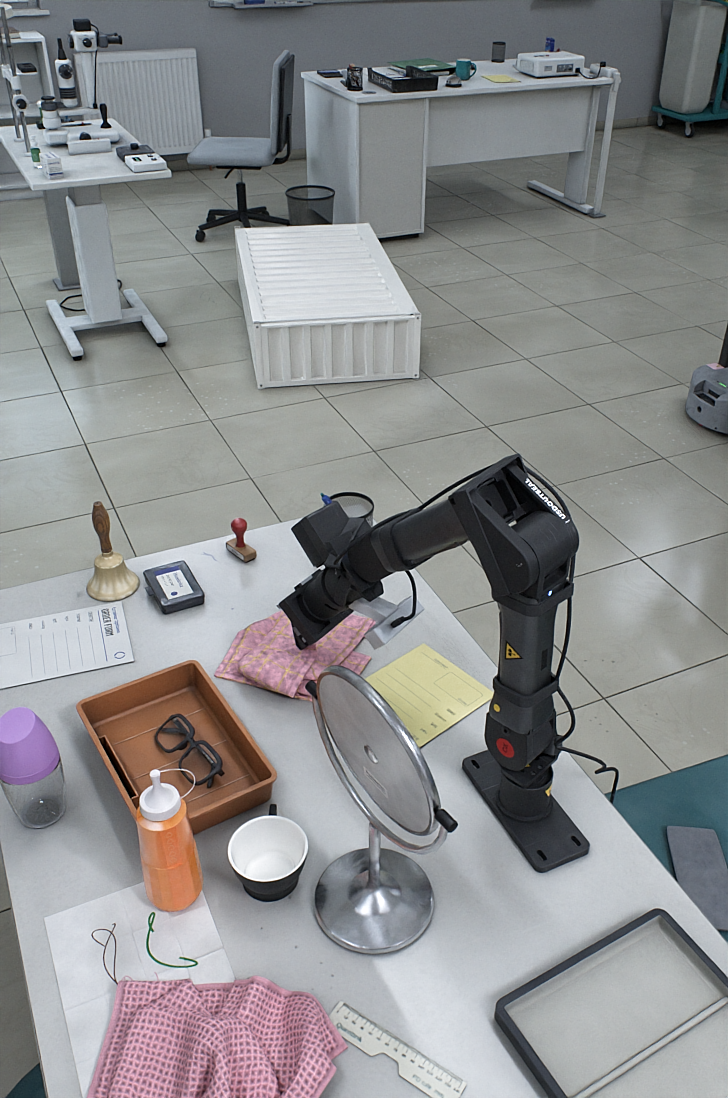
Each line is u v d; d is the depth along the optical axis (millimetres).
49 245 5192
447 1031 981
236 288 4727
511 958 1048
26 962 1033
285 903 1098
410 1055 958
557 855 1145
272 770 1198
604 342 4277
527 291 4768
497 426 3622
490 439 3540
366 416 3667
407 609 1262
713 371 3673
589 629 2671
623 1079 940
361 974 1029
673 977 1027
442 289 4769
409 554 1120
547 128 5513
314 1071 911
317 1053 924
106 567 1519
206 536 3001
